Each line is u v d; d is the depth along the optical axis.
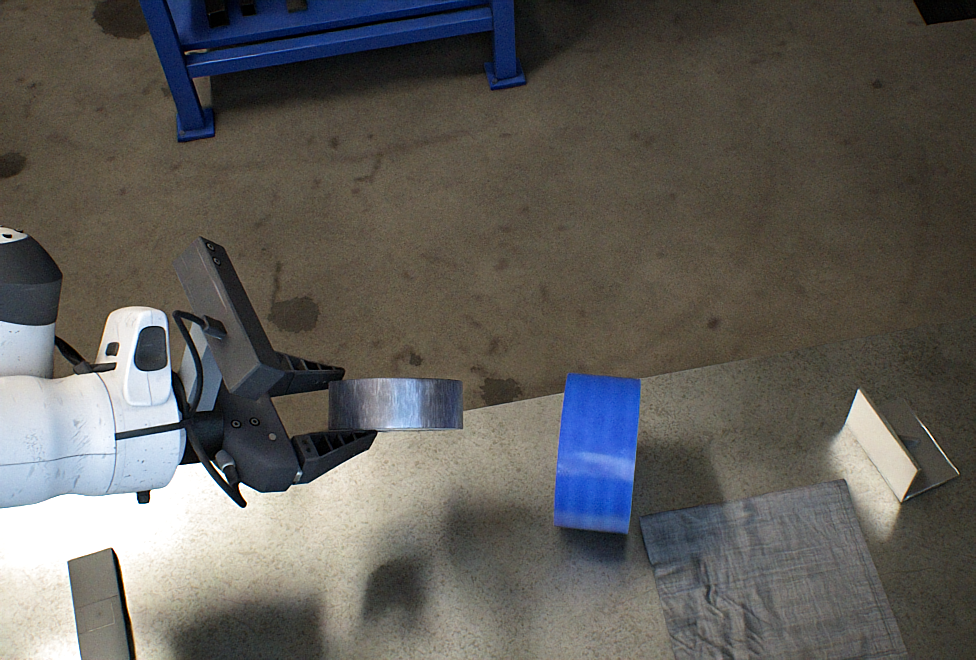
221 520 1.090
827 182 2.467
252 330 0.798
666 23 2.767
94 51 2.804
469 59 2.728
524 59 2.720
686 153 2.532
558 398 1.148
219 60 2.490
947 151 2.500
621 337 2.270
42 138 2.648
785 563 1.035
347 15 2.519
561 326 2.291
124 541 1.082
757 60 2.683
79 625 1.027
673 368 2.224
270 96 2.690
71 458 0.797
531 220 2.446
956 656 0.986
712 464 1.099
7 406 0.776
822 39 2.712
